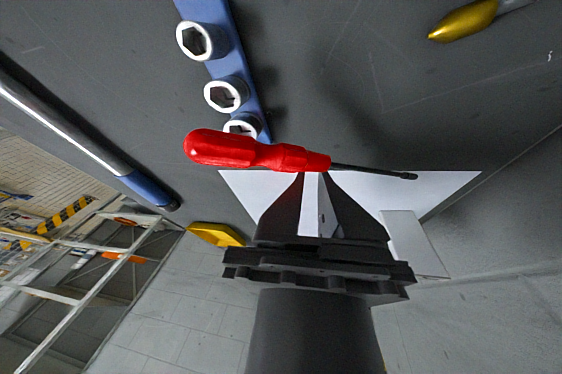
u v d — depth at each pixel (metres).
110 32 0.115
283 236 0.076
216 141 0.080
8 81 0.147
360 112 0.136
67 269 1.696
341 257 0.068
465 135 0.139
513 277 0.165
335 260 0.069
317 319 0.065
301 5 0.091
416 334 0.322
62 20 0.113
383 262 0.066
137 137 0.203
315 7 0.091
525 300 0.155
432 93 0.117
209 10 0.093
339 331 0.063
